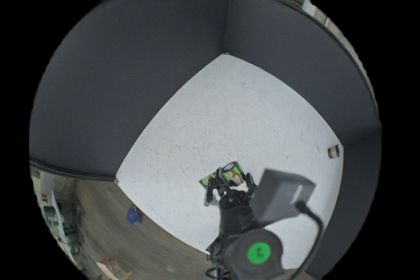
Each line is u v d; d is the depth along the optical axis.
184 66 0.419
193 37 0.319
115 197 1.096
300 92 0.495
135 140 0.428
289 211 0.076
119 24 0.082
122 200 1.092
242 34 0.407
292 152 0.413
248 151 0.418
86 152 0.208
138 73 0.257
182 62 0.390
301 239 0.277
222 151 0.420
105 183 1.142
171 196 0.375
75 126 0.143
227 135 0.437
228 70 0.549
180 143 0.430
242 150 0.420
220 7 0.230
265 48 0.414
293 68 0.401
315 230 0.274
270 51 0.411
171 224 0.343
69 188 0.883
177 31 0.241
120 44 0.136
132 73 0.238
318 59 0.221
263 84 0.522
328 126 0.458
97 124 0.218
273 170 0.093
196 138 0.435
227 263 0.068
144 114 0.398
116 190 1.125
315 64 0.262
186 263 0.858
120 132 0.327
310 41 0.172
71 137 0.138
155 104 0.423
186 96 0.493
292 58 0.352
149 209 0.357
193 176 0.395
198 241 0.322
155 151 0.422
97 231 0.862
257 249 0.065
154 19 0.143
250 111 0.468
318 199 0.335
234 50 0.550
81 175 0.189
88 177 0.222
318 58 0.216
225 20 0.340
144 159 0.413
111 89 0.207
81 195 1.031
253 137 0.434
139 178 0.391
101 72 0.146
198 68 0.516
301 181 0.074
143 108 0.375
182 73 0.442
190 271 0.806
